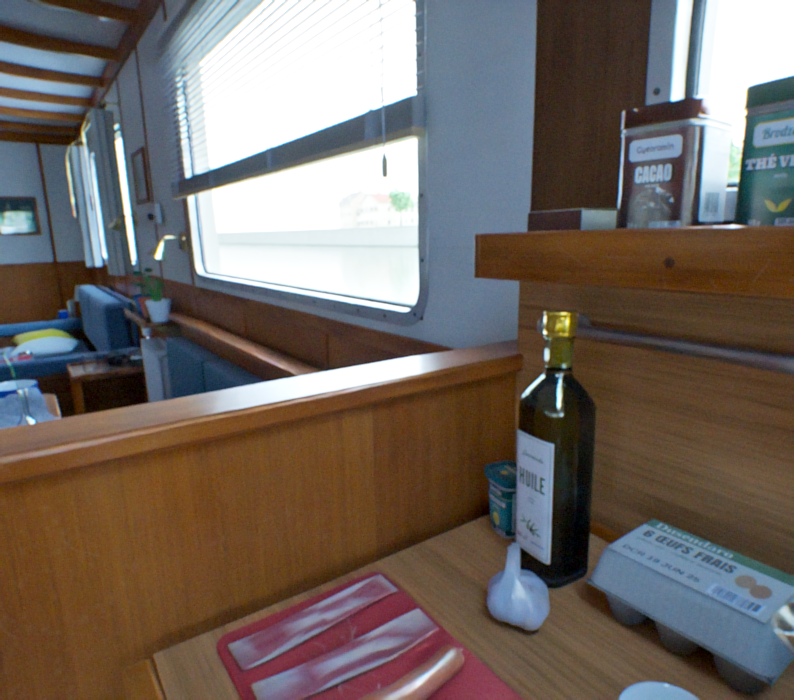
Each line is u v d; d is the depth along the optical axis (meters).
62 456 0.427
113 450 0.448
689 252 0.452
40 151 5.180
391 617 0.509
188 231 2.302
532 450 0.539
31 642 0.448
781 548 0.492
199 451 0.501
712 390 0.523
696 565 0.472
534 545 0.557
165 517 0.493
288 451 0.553
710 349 0.472
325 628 0.492
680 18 0.573
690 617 0.437
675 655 0.465
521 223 0.792
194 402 0.529
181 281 2.538
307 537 0.584
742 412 0.503
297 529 0.575
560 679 0.443
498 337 0.864
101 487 0.458
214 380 1.884
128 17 2.404
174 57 1.942
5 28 2.660
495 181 0.822
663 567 0.470
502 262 0.627
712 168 0.490
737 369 0.502
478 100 0.828
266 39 1.311
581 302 0.630
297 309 1.503
